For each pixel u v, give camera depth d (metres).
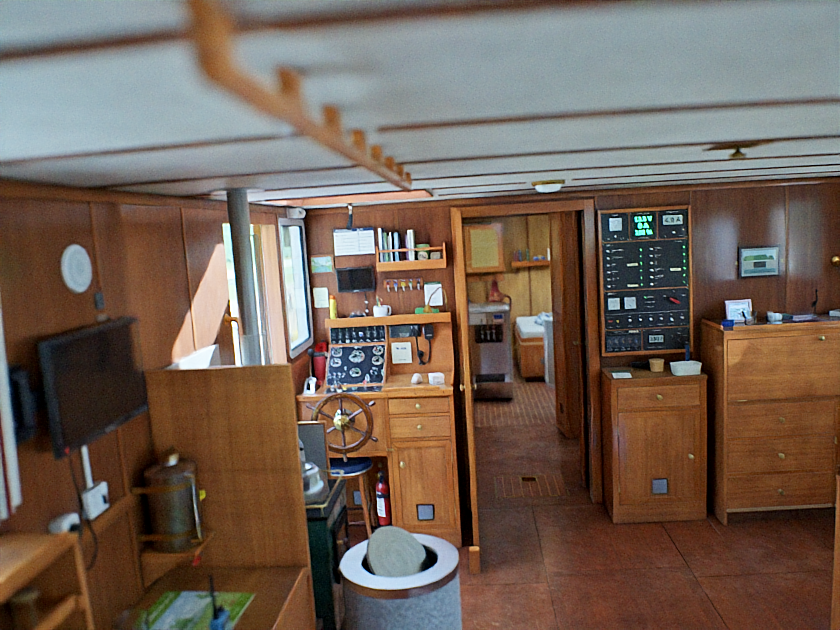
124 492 2.009
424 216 4.378
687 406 4.090
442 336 4.337
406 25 0.607
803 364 3.918
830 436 3.964
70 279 1.774
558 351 6.065
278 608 1.970
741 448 4.007
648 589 3.430
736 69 0.871
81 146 1.161
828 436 3.966
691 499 4.162
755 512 4.097
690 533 4.005
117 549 1.950
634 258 4.249
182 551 2.080
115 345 1.838
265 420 2.167
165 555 2.068
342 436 3.909
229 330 2.970
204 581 2.153
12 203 1.573
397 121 1.144
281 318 3.812
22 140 1.051
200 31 0.489
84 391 1.677
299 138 1.222
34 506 1.592
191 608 1.983
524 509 4.525
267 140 1.219
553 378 7.803
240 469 2.194
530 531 4.192
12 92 0.738
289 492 2.193
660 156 2.128
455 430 4.018
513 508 4.553
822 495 4.010
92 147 1.182
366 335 4.344
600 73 0.857
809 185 4.186
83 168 1.468
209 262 2.782
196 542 2.111
